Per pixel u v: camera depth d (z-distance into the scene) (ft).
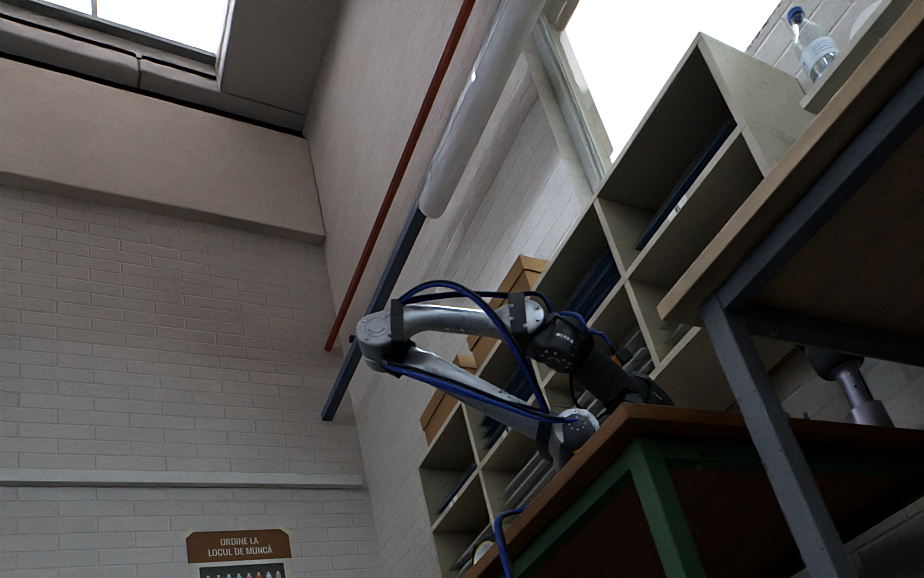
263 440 12.298
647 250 5.249
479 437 7.476
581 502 3.170
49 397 10.879
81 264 12.116
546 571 3.933
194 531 11.038
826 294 3.010
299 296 14.070
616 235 5.622
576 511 3.200
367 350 3.839
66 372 11.175
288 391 12.978
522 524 3.354
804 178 2.392
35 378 10.904
